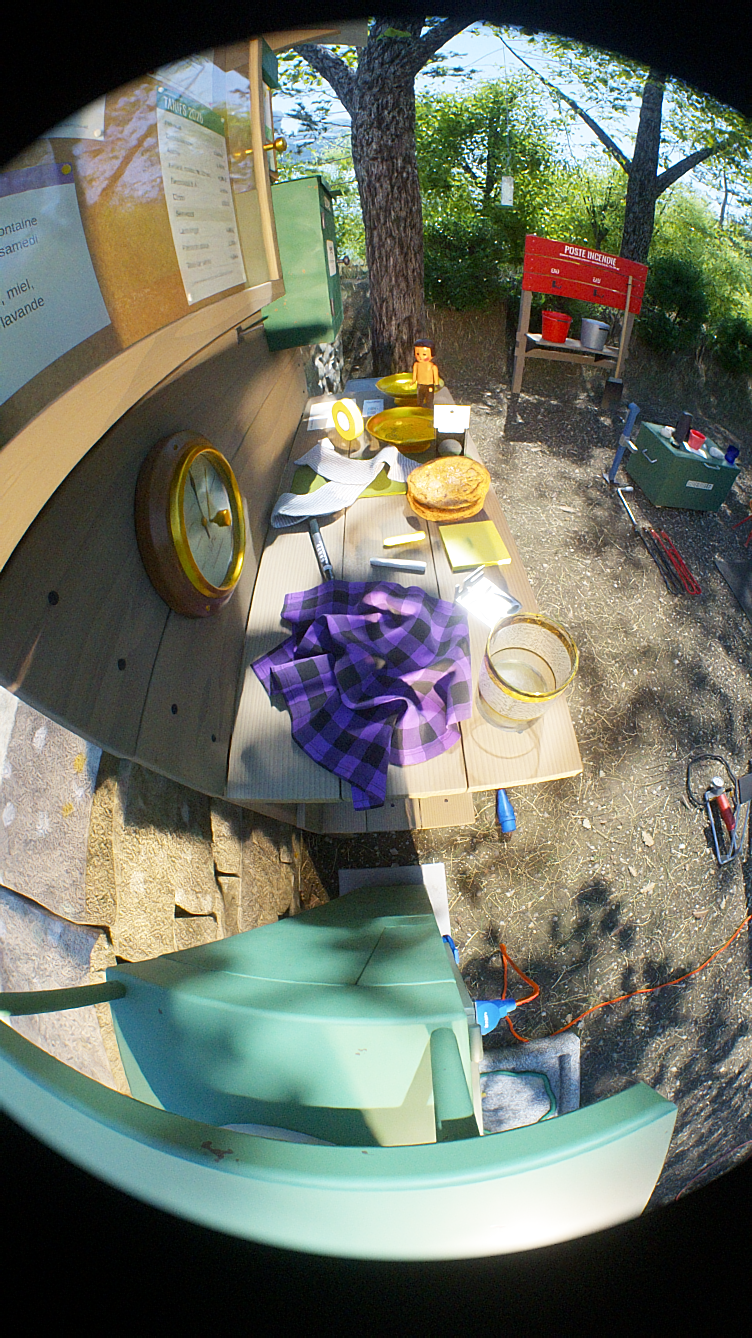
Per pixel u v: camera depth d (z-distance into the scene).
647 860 0.974
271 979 0.161
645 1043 0.579
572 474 2.131
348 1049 0.102
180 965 0.152
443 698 0.367
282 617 0.422
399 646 0.402
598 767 1.179
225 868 0.563
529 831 1.078
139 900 0.315
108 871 0.287
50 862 0.248
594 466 2.197
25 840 0.255
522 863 1.026
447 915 0.918
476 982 0.818
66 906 0.223
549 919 0.915
